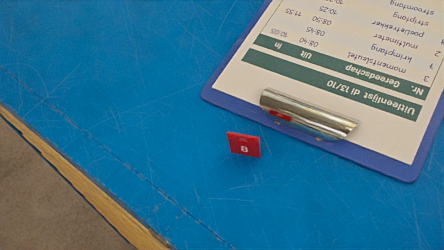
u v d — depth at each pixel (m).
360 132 0.417
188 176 0.419
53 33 0.548
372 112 0.427
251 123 0.443
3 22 0.570
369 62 0.460
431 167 0.395
